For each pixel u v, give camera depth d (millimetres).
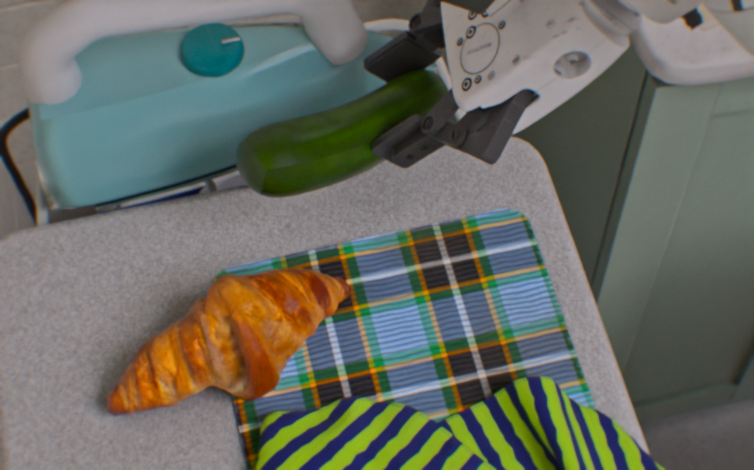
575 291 853
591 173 1238
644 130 1069
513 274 857
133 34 892
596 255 1279
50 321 846
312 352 830
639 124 1077
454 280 855
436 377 821
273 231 878
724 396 1626
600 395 816
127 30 824
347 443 787
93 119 859
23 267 866
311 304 812
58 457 799
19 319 847
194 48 875
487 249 867
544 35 742
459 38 790
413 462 787
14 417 813
